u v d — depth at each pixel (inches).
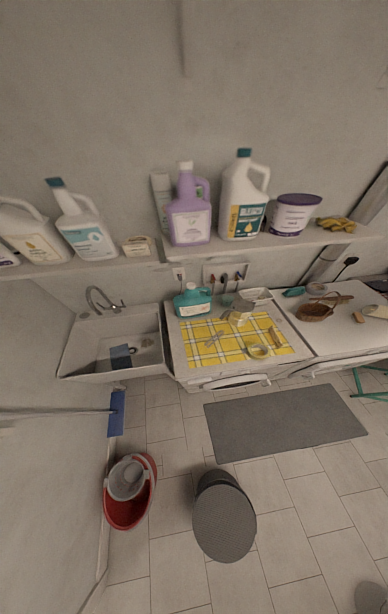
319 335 37.26
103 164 22.48
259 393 62.81
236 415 57.96
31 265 27.17
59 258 26.21
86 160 21.90
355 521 42.28
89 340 50.02
